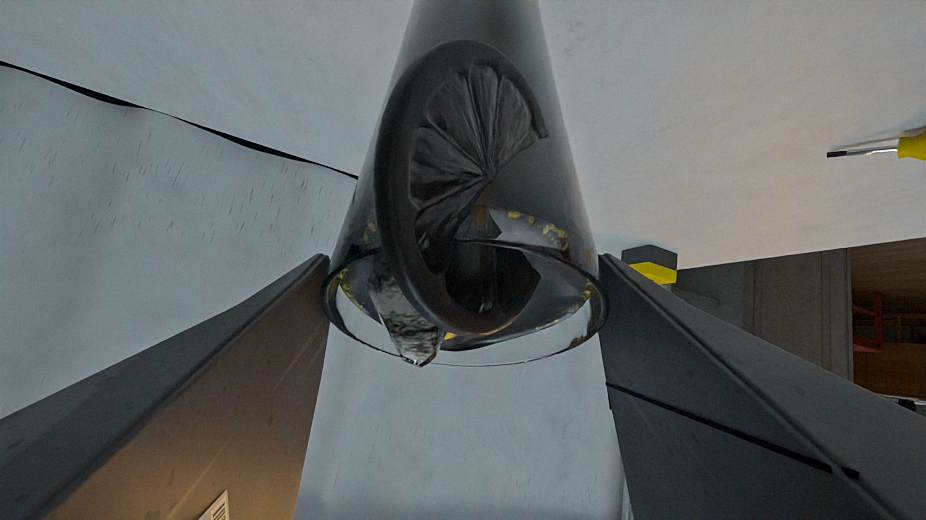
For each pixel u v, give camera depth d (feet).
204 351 0.183
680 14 0.871
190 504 0.166
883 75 0.927
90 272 1.659
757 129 1.186
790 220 1.704
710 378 0.179
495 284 0.251
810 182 1.402
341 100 1.441
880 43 0.852
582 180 1.697
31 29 1.367
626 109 1.206
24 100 1.655
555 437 2.408
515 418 2.319
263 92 1.485
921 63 0.880
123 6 1.171
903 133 1.093
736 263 8.309
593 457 2.478
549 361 2.440
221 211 1.920
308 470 1.908
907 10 0.776
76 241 1.679
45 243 1.658
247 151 2.008
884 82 0.945
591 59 1.041
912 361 9.425
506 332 0.381
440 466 2.124
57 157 1.706
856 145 1.174
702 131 1.241
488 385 2.302
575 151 1.486
